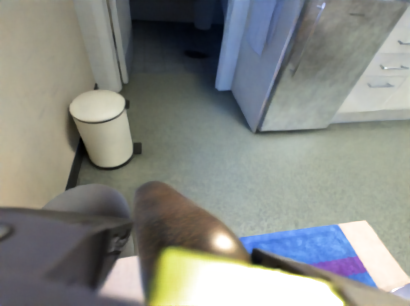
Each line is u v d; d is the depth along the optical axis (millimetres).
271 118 1422
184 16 3133
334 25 1044
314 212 1139
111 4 1422
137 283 213
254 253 118
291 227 1067
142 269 110
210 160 1326
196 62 2270
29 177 740
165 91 1821
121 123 1053
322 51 1134
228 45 1633
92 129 985
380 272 243
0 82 630
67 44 1157
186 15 3129
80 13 1333
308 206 1161
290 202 1168
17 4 737
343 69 1242
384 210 1190
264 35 1184
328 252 249
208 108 1708
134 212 144
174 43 2575
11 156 656
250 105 1557
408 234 1101
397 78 1424
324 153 1469
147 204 138
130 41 2093
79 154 1192
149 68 2079
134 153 1250
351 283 74
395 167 1439
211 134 1495
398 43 1230
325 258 244
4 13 668
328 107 1445
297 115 1446
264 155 1400
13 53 698
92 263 65
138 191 153
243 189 1198
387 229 1110
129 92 1759
